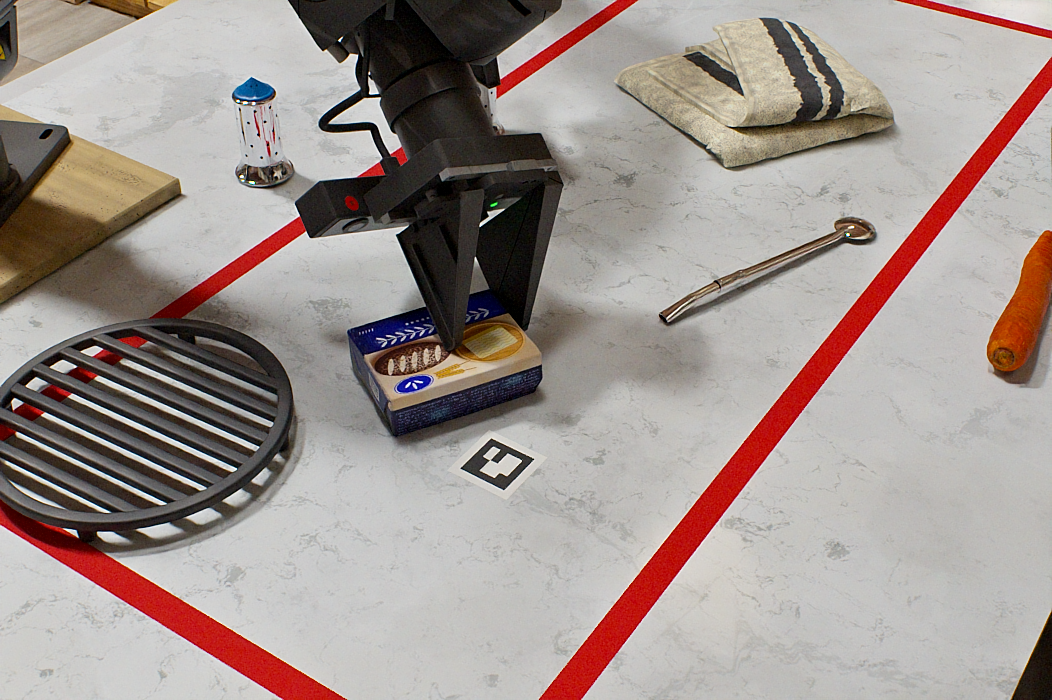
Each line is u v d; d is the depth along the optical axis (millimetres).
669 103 1074
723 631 677
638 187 1002
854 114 1061
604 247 941
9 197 940
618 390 821
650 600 692
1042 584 703
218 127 1066
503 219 833
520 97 1109
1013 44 1193
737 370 837
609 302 891
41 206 950
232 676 652
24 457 745
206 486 734
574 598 692
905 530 732
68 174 983
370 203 795
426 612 684
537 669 657
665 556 715
